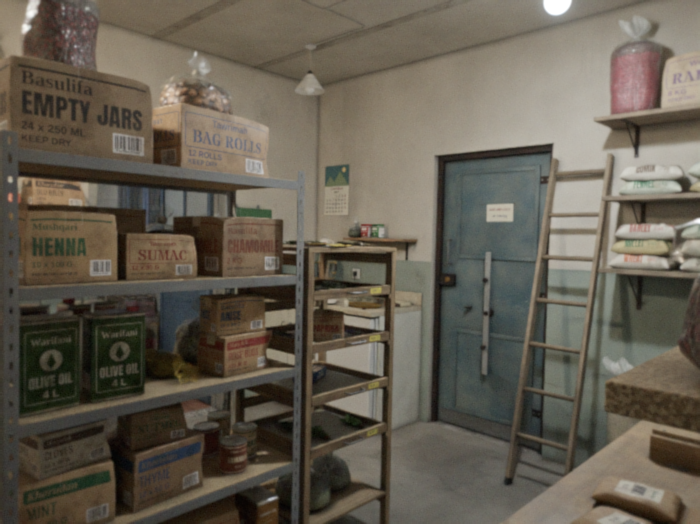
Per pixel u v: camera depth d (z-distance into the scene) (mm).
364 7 3285
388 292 2579
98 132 1636
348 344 2374
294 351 2320
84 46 1699
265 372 2091
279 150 4727
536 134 3598
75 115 1591
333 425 2659
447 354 4215
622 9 3228
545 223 3397
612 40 3268
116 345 1704
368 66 4408
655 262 2910
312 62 4339
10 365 1562
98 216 1659
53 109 1552
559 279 3507
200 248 2025
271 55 4195
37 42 1622
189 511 2050
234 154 2011
